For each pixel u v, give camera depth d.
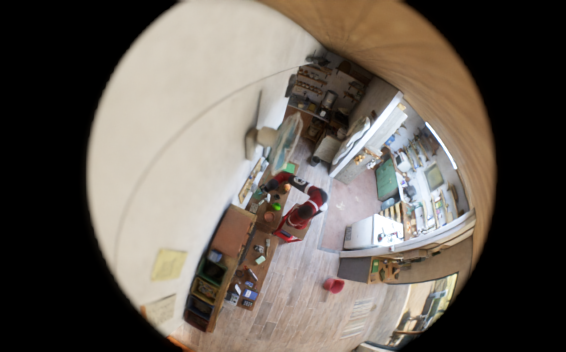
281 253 1.916
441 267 0.621
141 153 0.115
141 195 0.130
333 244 2.214
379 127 1.724
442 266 0.610
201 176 0.369
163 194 0.205
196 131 0.265
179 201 0.278
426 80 0.155
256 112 0.602
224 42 0.160
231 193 0.742
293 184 1.035
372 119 1.806
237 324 0.916
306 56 0.864
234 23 0.128
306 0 0.080
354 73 2.087
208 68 0.182
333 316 1.307
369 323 1.089
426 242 0.659
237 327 0.868
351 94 2.515
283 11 0.176
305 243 2.113
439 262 0.748
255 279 0.987
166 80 0.102
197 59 0.136
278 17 0.214
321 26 0.279
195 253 0.426
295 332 1.016
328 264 1.968
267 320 1.121
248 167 0.899
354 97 2.560
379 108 1.631
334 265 1.975
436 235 0.566
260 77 0.436
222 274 0.521
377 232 1.624
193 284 0.375
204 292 0.399
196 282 0.405
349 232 2.257
